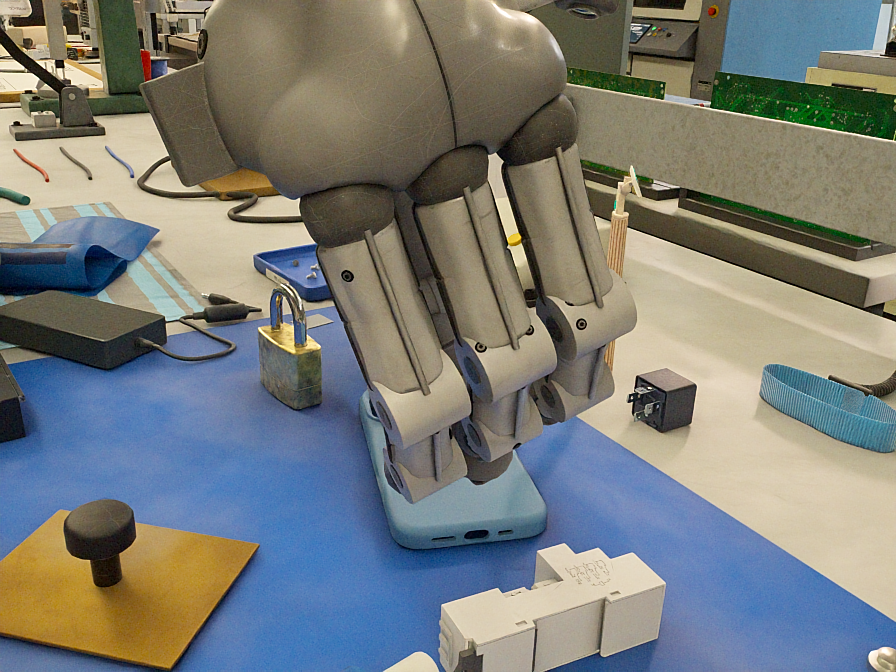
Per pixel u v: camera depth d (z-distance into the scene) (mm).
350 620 356
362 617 358
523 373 257
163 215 945
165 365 581
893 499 454
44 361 582
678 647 346
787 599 374
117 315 605
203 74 241
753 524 430
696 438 510
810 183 737
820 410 516
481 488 430
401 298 239
